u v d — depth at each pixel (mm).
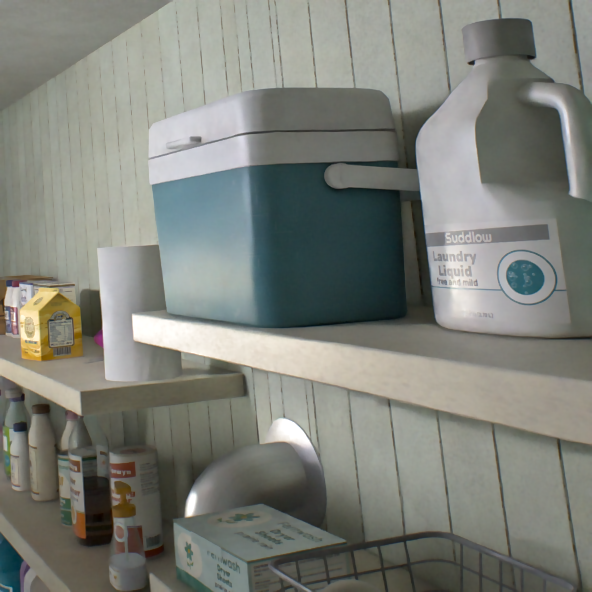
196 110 1041
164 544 1662
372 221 946
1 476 2214
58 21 1861
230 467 1311
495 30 809
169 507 1797
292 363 833
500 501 982
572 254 722
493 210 763
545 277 728
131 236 1965
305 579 1010
